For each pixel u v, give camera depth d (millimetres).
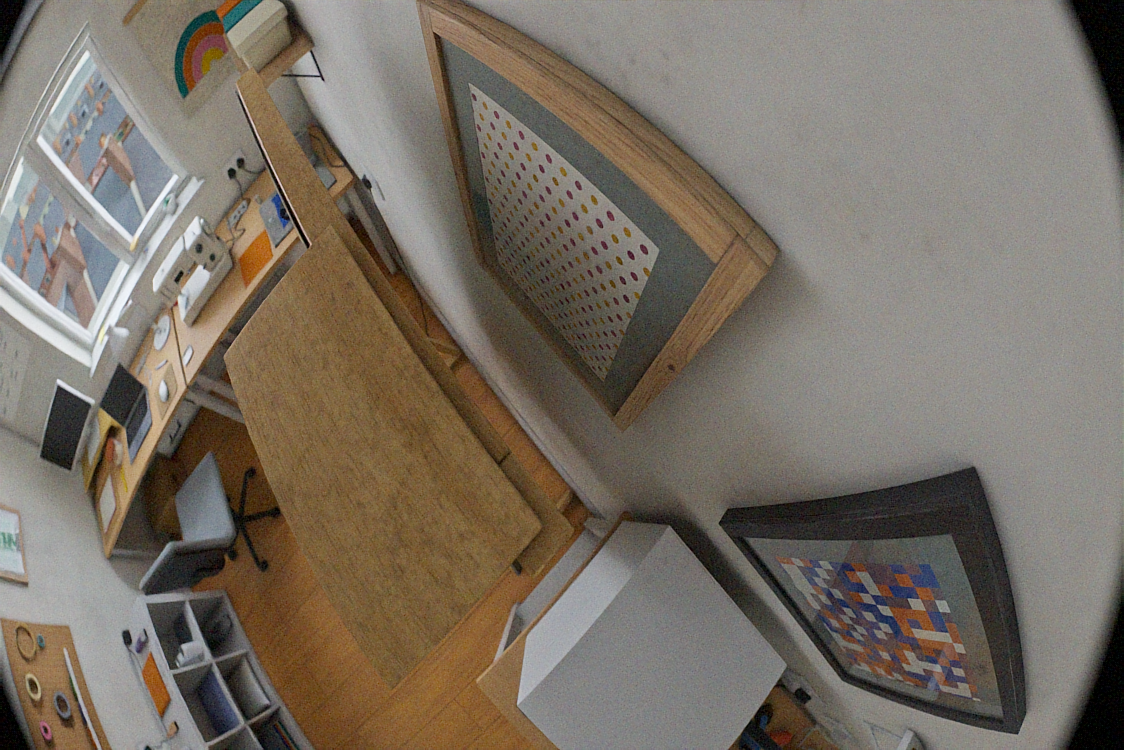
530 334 773
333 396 264
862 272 149
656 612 571
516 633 1307
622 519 992
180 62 778
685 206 206
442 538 241
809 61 111
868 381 179
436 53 302
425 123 506
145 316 1150
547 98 237
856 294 159
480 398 1998
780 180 165
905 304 132
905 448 170
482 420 280
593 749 504
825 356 203
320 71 842
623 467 825
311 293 287
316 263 295
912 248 114
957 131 67
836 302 175
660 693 532
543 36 228
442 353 2060
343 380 268
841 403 210
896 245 122
